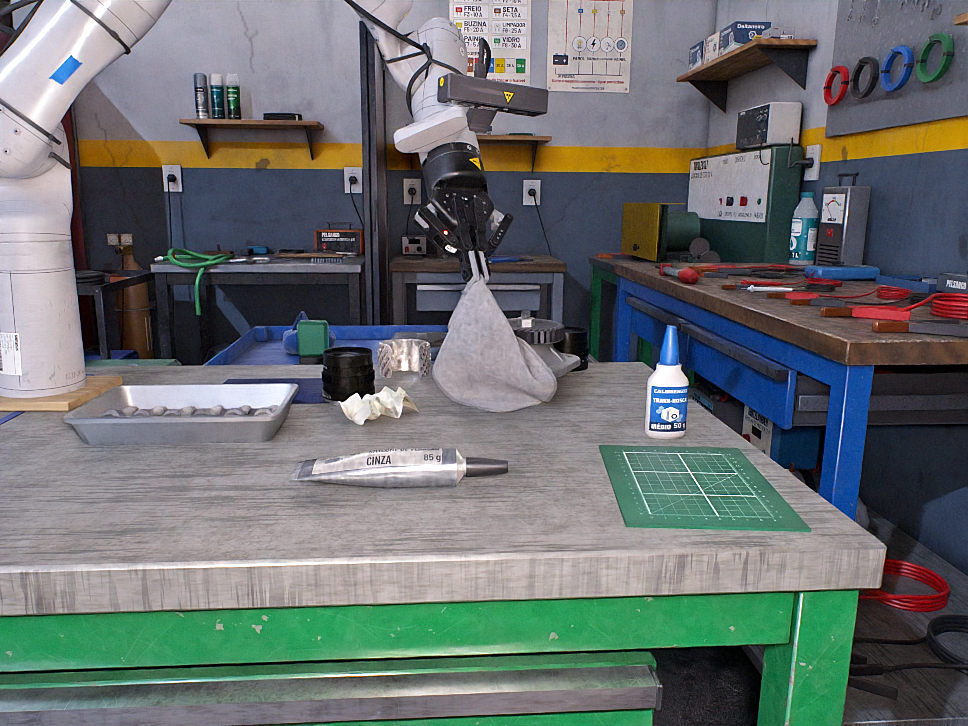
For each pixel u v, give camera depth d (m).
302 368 1.038
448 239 0.857
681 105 3.601
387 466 0.596
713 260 2.773
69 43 0.763
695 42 3.543
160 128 3.453
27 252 0.804
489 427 0.775
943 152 1.978
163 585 0.483
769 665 0.579
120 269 3.447
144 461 0.667
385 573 0.493
